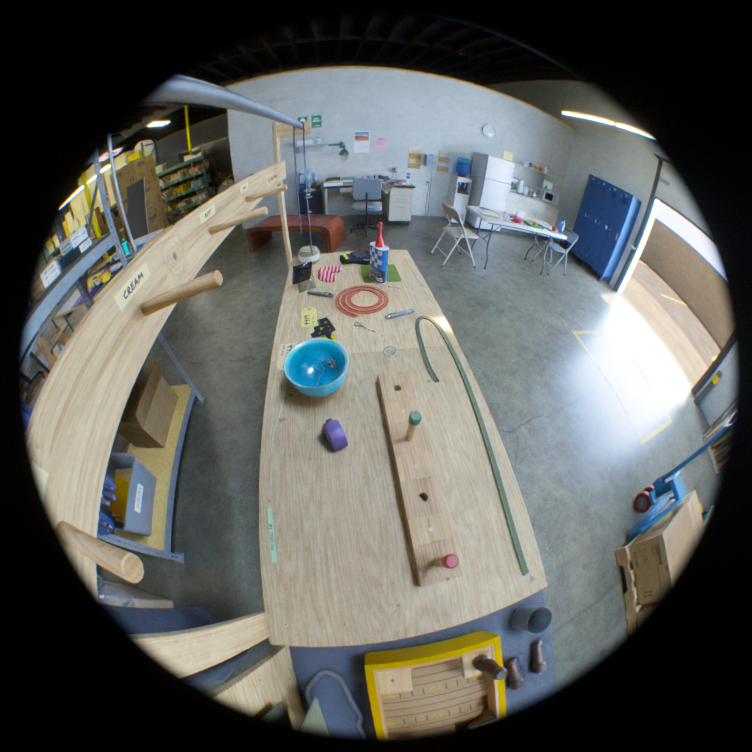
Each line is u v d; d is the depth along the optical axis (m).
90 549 0.052
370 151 3.598
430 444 0.662
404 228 4.098
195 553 1.047
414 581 0.444
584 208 3.493
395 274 1.200
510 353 2.203
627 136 1.699
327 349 0.757
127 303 0.175
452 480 0.600
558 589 0.957
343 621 0.379
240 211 0.485
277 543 0.481
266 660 0.289
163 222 4.481
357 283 1.140
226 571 1.023
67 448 0.086
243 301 2.576
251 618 0.309
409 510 0.523
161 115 3.651
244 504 1.305
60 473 0.072
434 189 4.311
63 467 0.077
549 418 1.765
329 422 0.623
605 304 3.138
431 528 0.496
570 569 1.027
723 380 1.305
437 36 2.304
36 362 0.824
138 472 0.955
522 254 3.863
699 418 1.680
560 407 1.833
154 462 1.191
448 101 2.838
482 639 0.380
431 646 0.413
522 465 1.527
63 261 0.441
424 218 4.603
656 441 1.556
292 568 0.448
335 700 0.302
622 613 0.665
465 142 3.523
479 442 0.667
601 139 2.363
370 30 2.240
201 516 1.207
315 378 0.755
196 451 1.479
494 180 3.667
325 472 0.603
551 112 3.163
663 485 0.986
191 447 1.492
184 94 0.071
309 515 0.532
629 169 2.142
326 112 2.874
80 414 0.108
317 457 0.627
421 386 0.783
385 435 0.676
